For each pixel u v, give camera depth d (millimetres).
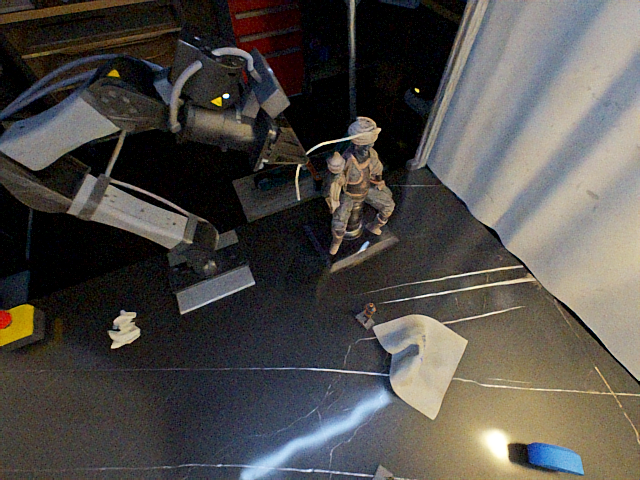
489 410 580
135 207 544
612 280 592
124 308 695
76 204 485
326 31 2954
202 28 2494
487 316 685
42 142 388
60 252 1770
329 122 2487
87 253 1766
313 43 2823
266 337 658
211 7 2414
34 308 664
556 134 587
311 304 701
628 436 556
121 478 521
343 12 2888
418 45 2655
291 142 482
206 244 621
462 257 774
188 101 360
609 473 526
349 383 606
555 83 549
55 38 1790
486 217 818
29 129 385
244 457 538
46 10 1565
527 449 545
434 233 817
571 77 525
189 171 2157
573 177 581
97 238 1826
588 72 503
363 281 735
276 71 2408
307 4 2103
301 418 572
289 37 2255
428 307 697
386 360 631
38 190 444
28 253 1641
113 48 2158
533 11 546
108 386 603
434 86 2251
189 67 320
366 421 569
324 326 672
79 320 679
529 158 650
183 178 2117
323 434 558
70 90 2210
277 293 717
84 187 490
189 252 615
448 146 852
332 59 2810
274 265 760
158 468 529
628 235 533
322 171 1730
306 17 2164
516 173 689
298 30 2213
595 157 536
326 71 2685
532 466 531
